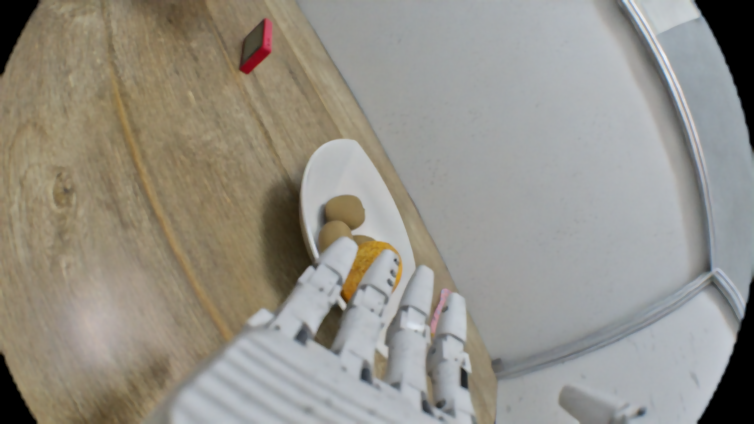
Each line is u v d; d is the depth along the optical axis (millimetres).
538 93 571
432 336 522
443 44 624
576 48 512
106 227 177
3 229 96
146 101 244
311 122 501
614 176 546
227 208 287
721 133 800
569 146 574
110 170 193
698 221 460
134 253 190
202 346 206
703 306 409
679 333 428
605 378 510
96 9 200
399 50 665
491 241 694
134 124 226
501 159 644
